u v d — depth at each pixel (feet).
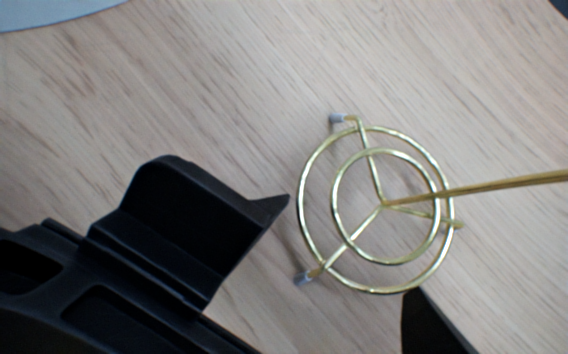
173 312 0.212
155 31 0.505
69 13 0.477
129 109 0.472
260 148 0.510
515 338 0.555
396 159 0.569
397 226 0.544
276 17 0.564
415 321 0.435
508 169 0.626
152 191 0.211
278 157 0.515
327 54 0.576
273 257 0.482
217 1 0.542
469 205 0.588
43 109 0.445
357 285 0.435
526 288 0.580
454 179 0.591
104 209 0.438
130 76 0.482
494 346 0.543
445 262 0.553
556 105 0.679
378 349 0.495
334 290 0.496
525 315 0.568
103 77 0.472
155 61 0.495
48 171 0.432
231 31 0.537
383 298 0.513
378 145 0.566
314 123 0.543
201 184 0.202
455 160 0.600
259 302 0.465
